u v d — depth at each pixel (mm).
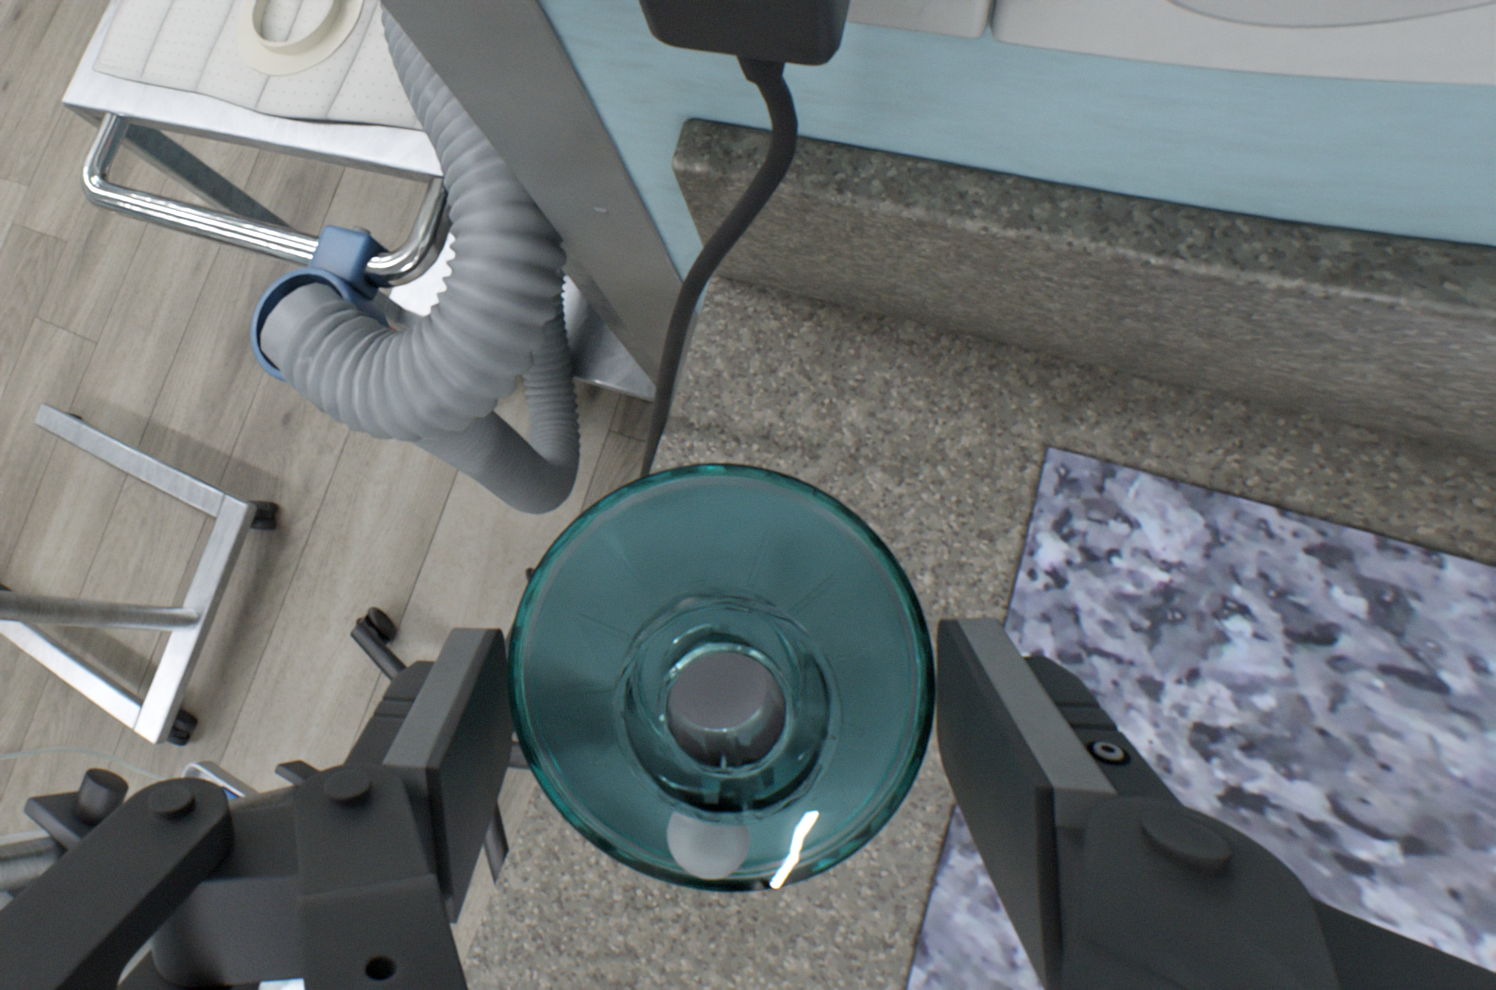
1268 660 235
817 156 255
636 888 290
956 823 254
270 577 1401
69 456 1667
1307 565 238
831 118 245
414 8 279
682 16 163
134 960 485
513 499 869
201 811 94
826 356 326
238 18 681
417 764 100
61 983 71
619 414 1249
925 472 296
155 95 701
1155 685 244
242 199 928
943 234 239
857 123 241
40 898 81
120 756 1405
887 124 235
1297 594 237
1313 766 225
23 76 2129
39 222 1922
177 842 89
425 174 570
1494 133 152
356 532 1364
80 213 1872
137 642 1466
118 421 1642
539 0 251
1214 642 241
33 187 1970
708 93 261
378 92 596
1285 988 58
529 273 440
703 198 287
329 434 1442
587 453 1251
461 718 109
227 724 1344
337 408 504
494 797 121
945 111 217
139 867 85
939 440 297
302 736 1286
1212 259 198
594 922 292
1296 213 192
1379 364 206
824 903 264
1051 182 222
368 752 110
